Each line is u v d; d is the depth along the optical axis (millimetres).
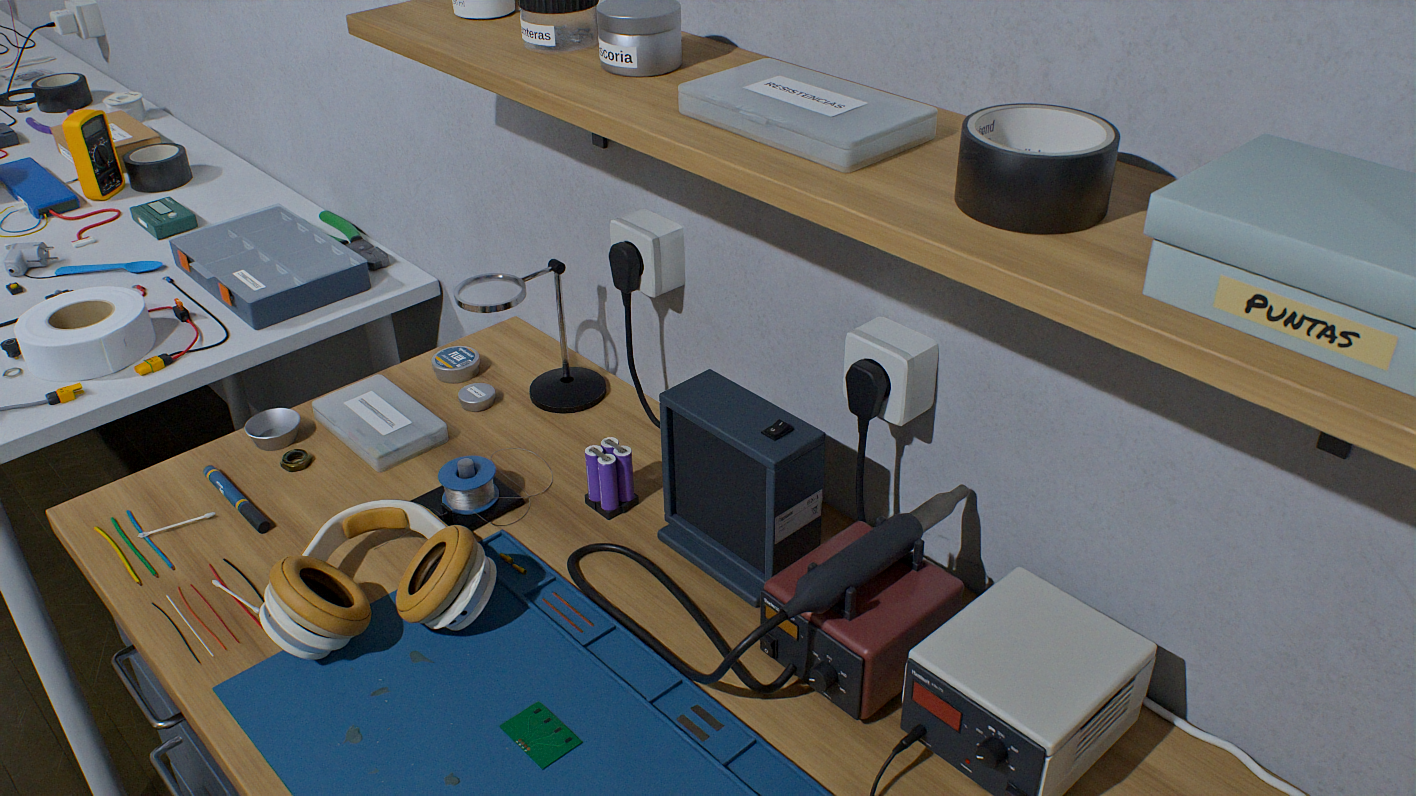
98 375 1477
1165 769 921
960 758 902
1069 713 852
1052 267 683
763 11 1023
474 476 1191
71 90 2317
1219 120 759
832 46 980
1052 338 925
